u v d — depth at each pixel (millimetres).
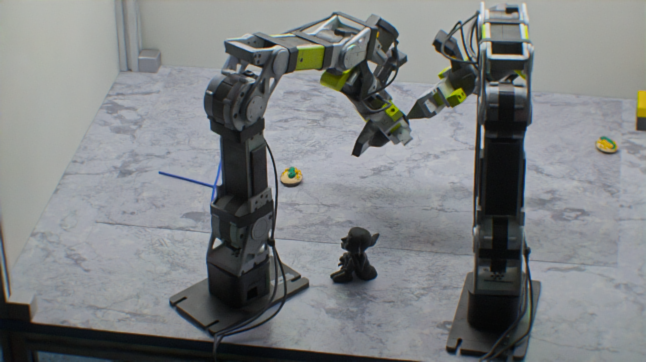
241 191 2671
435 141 3188
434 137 3200
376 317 2729
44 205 3012
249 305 2746
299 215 2983
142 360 2748
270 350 2673
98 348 2758
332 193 3042
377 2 3298
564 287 2788
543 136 3197
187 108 3309
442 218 2967
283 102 3322
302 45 2646
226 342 2680
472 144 3176
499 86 2537
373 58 2811
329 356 2658
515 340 2641
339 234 2931
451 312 2737
